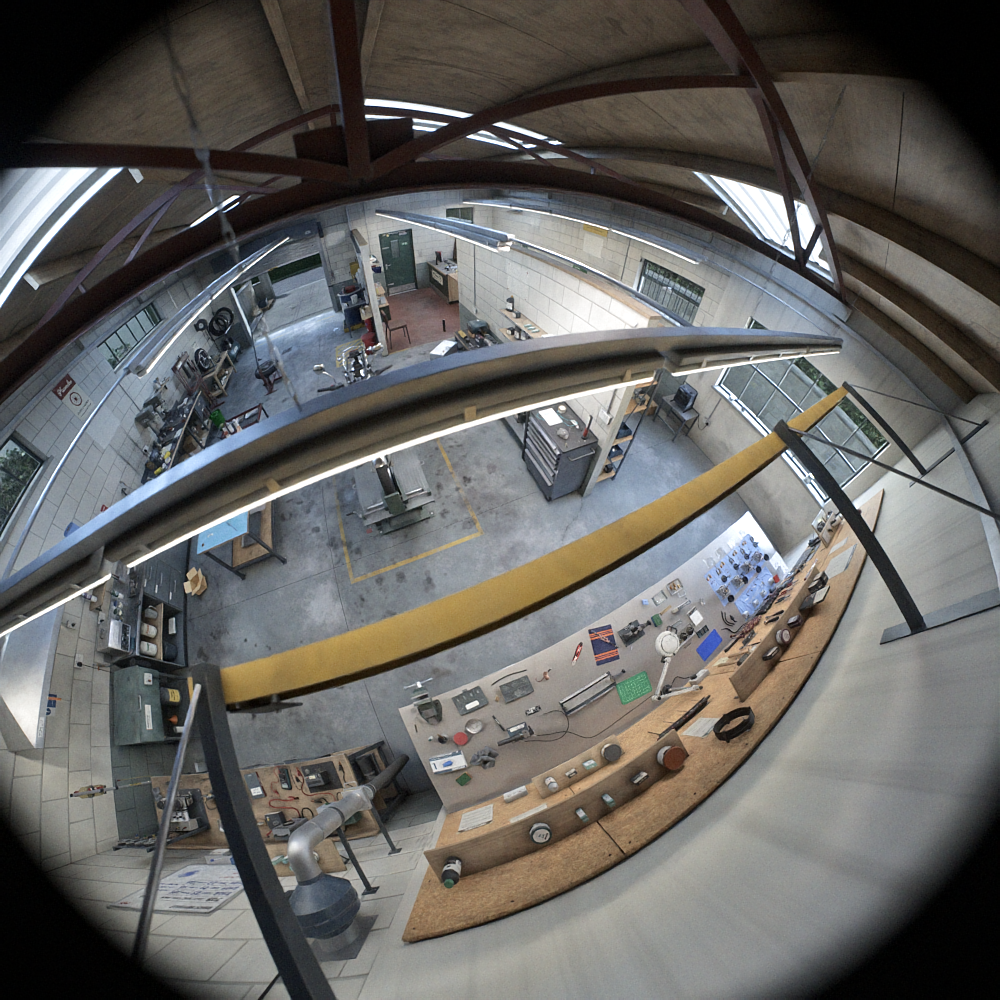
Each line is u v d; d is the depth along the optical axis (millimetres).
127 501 324
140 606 1774
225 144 696
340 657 476
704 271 2995
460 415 575
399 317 6878
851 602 902
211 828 817
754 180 777
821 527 2280
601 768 1225
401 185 364
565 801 809
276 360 5153
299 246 5355
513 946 251
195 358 4178
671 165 1130
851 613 833
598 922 271
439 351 4276
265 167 219
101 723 875
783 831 260
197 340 4540
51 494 1057
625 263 4189
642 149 1210
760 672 1051
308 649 475
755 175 753
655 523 659
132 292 213
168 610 2326
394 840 1033
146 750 1186
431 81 745
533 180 433
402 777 2006
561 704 1789
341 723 2251
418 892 536
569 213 3539
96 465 1760
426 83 766
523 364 564
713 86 219
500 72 639
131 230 609
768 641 1139
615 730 1666
